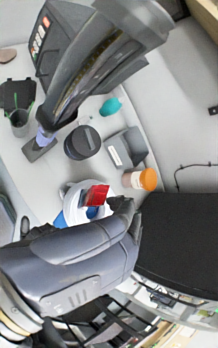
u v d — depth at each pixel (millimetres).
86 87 88
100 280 52
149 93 391
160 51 258
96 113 413
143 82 379
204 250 189
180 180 491
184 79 274
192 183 451
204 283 115
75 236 58
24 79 244
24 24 117
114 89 449
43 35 142
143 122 483
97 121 413
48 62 203
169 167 504
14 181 239
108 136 439
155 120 440
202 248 197
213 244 185
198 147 366
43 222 274
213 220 244
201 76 227
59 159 321
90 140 266
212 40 112
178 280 160
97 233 64
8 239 542
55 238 54
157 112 415
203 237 223
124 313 1218
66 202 291
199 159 383
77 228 64
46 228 152
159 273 202
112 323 489
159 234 320
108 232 67
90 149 270
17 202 812
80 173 359
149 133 491
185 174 459
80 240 57
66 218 282
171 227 320
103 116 426
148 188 371
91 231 64
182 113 349
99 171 403
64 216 291
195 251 203
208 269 139
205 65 193
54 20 104
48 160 301
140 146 457
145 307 325
